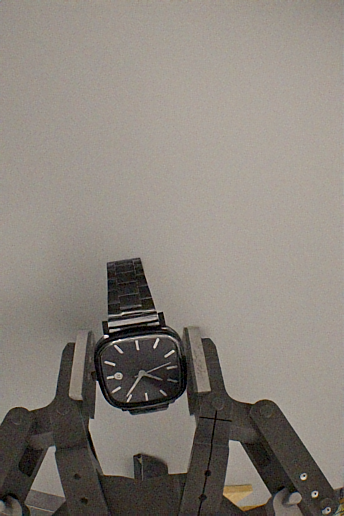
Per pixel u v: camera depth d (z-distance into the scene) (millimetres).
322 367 287
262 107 170
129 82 160
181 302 235
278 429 99
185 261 219
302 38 144
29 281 219
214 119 174
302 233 214
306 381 295
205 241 213
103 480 86
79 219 200
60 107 164
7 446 90
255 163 188
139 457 342
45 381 270
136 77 159
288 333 259
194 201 199
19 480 88
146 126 175
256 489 451
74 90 160
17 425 98
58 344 249
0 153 174
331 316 254
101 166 185
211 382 123
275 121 175
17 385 273
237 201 201
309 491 76
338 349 277
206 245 214
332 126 175
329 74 156
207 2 133
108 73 156
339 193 200
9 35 133
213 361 132
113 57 151
